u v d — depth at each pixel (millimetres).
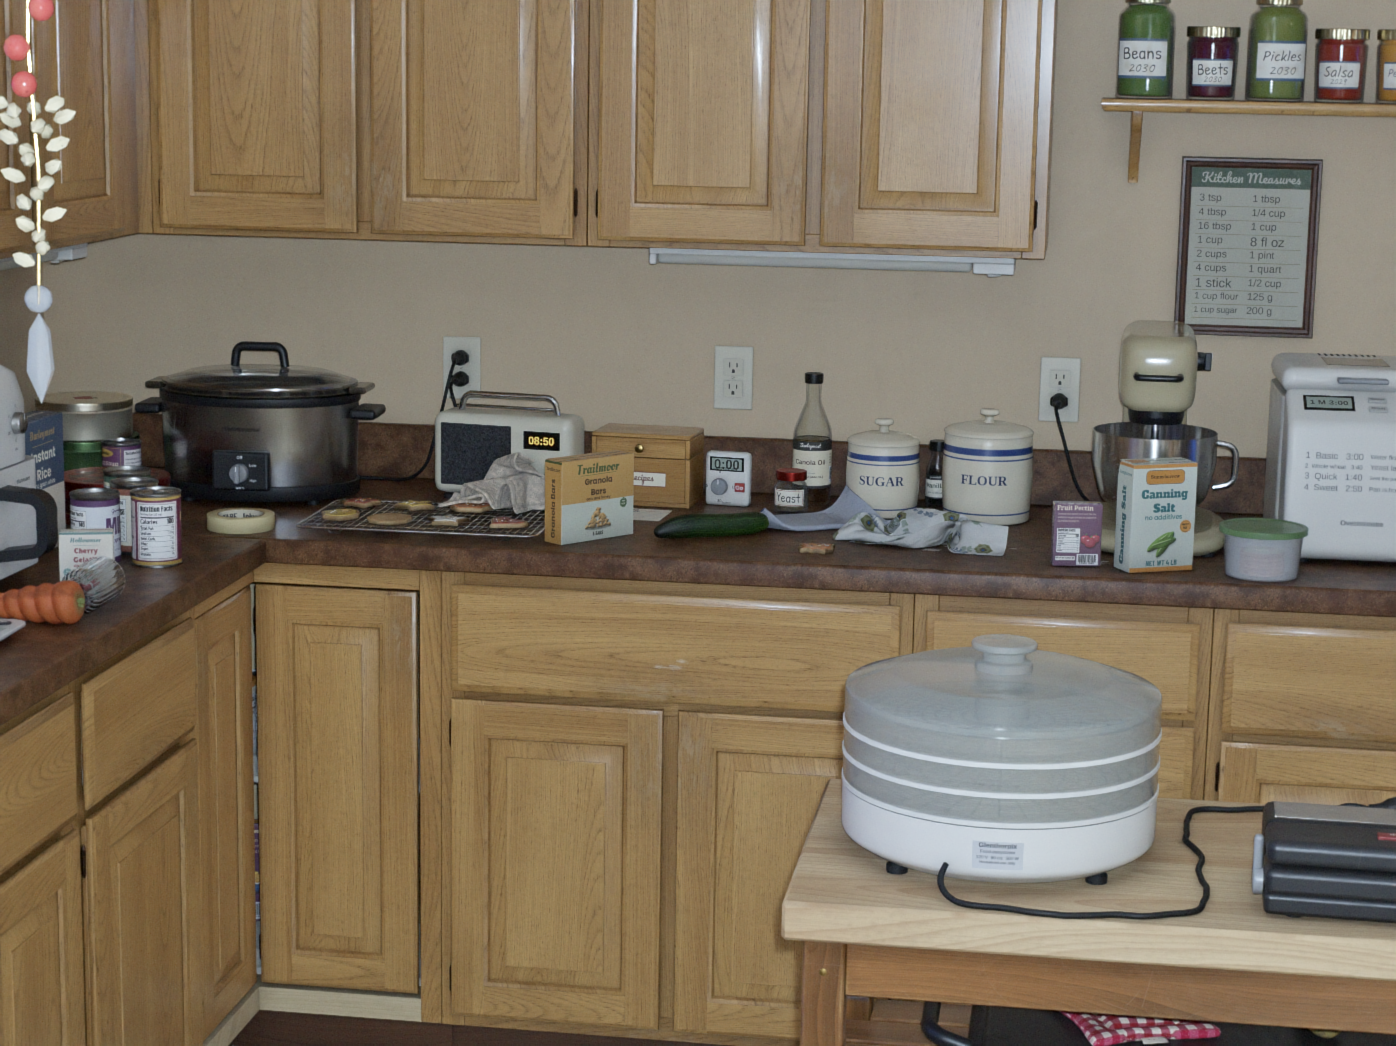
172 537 3864
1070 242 4451
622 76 4190
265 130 4298
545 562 4036
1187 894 2529
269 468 4348
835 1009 2515
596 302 4597
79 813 3455
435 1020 4241
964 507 4321
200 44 4296
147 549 3854
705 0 4148
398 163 4272
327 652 4159
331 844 4217
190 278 4705
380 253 4642
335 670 4162
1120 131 4404
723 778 4076
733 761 4067
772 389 4576
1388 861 2430
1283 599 3870
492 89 4227
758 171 4190
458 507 4265
